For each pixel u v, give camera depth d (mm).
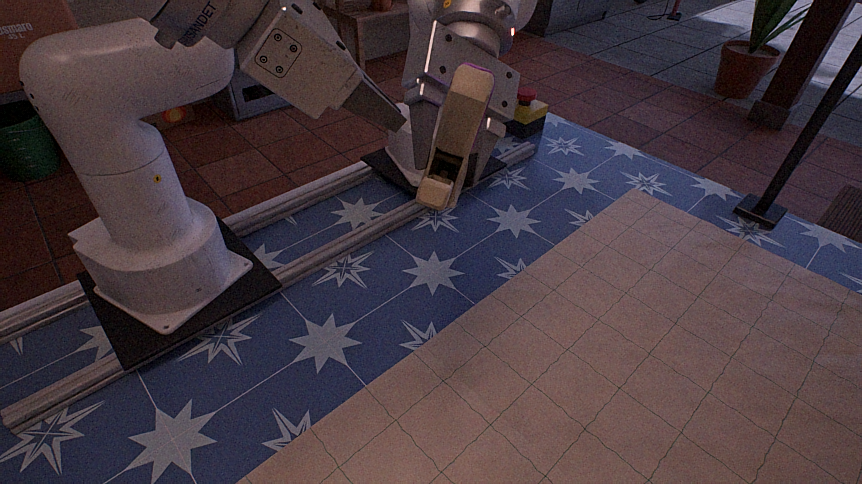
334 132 2443
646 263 642
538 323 555
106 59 374
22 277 1593
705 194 777
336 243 626
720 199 767
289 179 2098
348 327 543
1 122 2024
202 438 438
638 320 563
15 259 1655
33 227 1791
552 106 2768
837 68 3425
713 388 494
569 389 488
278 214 686
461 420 459
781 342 544
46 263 1648
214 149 2272
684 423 463
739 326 560
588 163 842
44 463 417
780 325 564
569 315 566
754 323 564
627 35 3872
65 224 1810
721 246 674
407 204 696
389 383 488
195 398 469
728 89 2922
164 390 474
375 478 415
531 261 639
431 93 380
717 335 550
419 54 385
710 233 695
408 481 414
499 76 419
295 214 702
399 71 3113
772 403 483
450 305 574
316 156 2252
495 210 725
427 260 634
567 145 890
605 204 746
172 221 475
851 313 583
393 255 639
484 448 437
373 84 318
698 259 651
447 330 543
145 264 469
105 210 440
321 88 247
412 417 460
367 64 3193
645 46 3671
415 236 671
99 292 530
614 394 486
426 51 376
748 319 569
